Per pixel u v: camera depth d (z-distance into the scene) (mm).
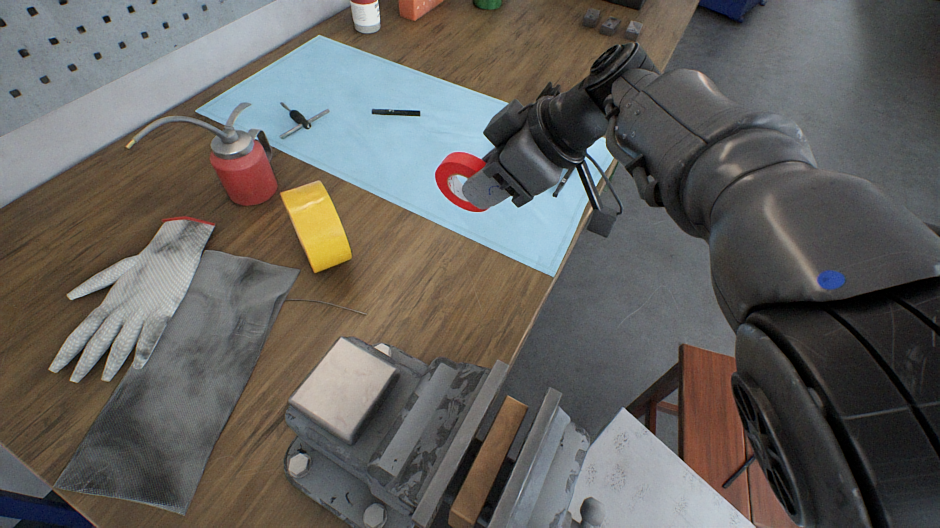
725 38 2925
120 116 736
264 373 506
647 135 228
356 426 370
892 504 86
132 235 614
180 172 694
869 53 2914
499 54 974
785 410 105
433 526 1143
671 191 189
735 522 529
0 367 492
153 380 492
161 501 422
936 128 2416
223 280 573
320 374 395
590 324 1537
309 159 729
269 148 696
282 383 500
